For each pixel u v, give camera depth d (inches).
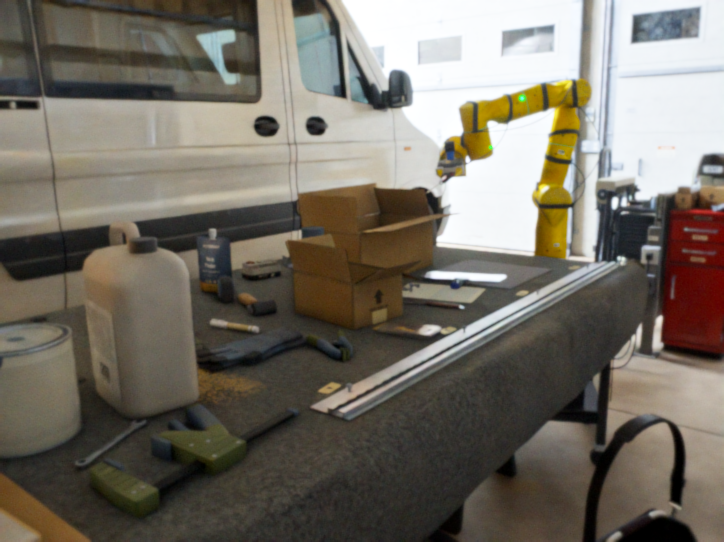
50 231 109.66
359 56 170.54
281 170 151.10
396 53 286.49
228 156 137.67
